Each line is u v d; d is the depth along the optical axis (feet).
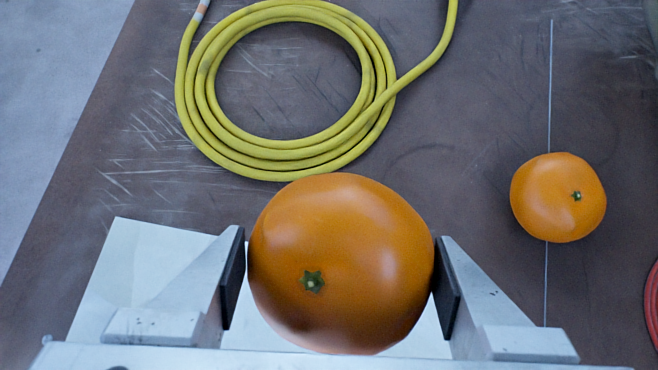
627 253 1.195
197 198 1.266
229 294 0.482
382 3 1.524
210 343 0.436
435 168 1.293
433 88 1.395
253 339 1.118
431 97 1.382
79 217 1.249
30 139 4.344
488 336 0.392
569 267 1.182
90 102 1.389
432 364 0.341
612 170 1.285
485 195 1.260
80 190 1.279
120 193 1.275
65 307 1.158
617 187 1.265
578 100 1.373
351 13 1.475
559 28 1.476
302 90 1.397
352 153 1.284
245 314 1.141
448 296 0.488
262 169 1.298
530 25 1.482
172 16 1.513
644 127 1.335
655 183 1.268
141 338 0.371
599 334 1.119
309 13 1.445
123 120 1.364
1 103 4.501
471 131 1.337
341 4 1.524
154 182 1.286
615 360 1.096
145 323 0.383
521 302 1.150
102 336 0.372
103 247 1.210
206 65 1.370
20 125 4.403
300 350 1.107
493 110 1.363
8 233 3.992
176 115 1.368
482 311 0.437
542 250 1.200
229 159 1.311
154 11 1.522
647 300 1.137
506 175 1.282
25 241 1.225
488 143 1.321
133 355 0.333
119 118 1.367
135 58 1.450
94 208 1.258
